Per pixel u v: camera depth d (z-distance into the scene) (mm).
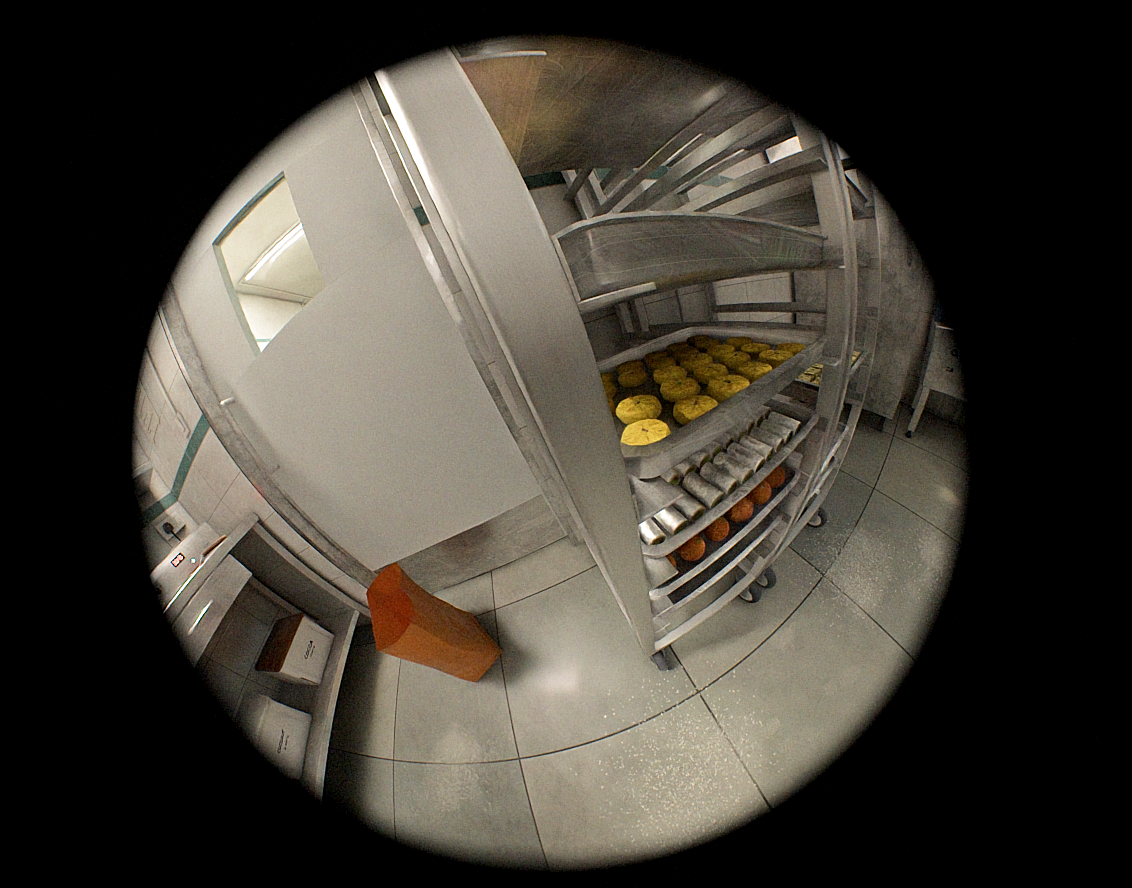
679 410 148
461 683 539
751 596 426
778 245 74
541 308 54
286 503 515
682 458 122
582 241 63
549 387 65
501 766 287
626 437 149
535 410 70
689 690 349
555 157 139
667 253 69
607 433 78
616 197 258
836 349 128
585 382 67
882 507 333
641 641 262
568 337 60
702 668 381
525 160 134
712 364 195
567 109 71
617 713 367
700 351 265
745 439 219
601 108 71
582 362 64
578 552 889
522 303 53
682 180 203
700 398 149
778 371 114
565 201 376
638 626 206
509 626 703
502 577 911
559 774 253
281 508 486
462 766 285
